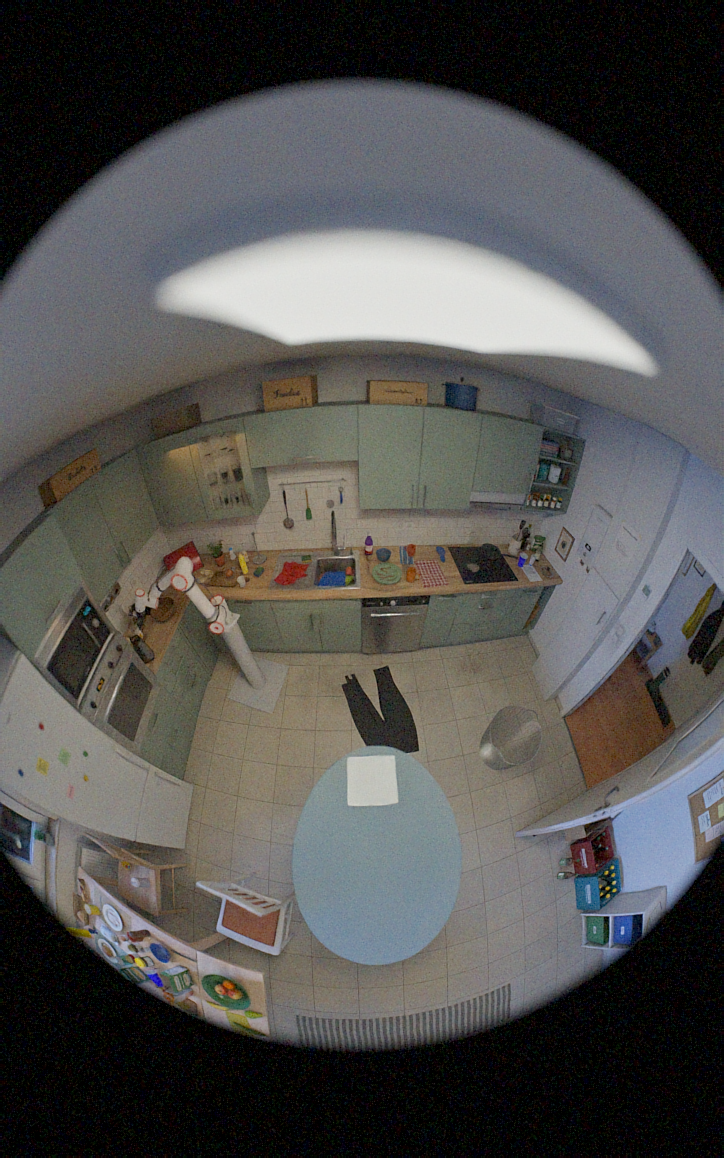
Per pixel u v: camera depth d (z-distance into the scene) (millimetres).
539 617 2479
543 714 1955
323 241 102
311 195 70
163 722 1449
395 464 1759
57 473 750
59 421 388
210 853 1081
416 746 1922
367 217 88
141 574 1967
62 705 552
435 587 2100
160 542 2283
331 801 1080
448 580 2160
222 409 1735
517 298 157
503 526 2443
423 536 2500
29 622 473
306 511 2242
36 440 348
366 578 2202
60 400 244
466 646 2698
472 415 1541
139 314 164
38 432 299
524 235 76
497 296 171
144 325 206
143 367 445
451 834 890
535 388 1634
